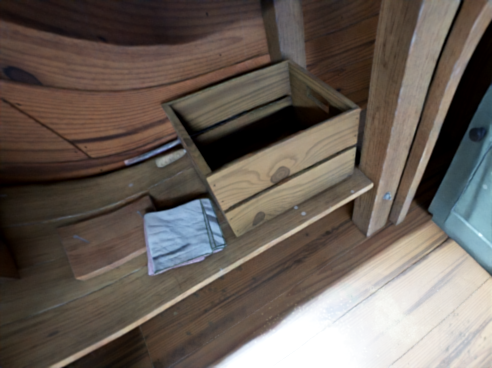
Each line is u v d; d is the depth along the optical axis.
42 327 0.547
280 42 0.758
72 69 0.688
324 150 0.611
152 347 0.759
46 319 0.554
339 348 0.761
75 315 0.554
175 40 0.717
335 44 0.977
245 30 0.780
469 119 1.092
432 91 0.566
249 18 0.770
